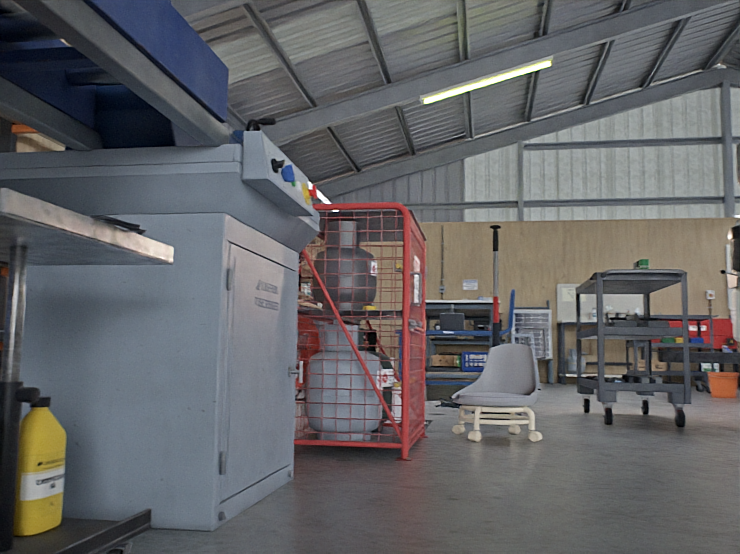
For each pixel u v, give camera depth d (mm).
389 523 1573
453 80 7918
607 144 10494
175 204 1555
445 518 1630
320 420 2653
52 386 1572
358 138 9679
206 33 6142
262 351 1801
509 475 2230
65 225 949
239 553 1321
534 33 7771
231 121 7541
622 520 1638
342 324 2616
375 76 7859
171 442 1509
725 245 9821
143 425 1524
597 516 1675
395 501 1809
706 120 10290
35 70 1254
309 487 1979
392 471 2271
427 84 7965
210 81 1417
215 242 1542
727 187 9907
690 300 9821
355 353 2598
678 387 3883
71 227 963
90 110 1550
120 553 1155
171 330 1537
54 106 1422
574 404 5614
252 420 1722
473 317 8506
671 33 8776
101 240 1039
